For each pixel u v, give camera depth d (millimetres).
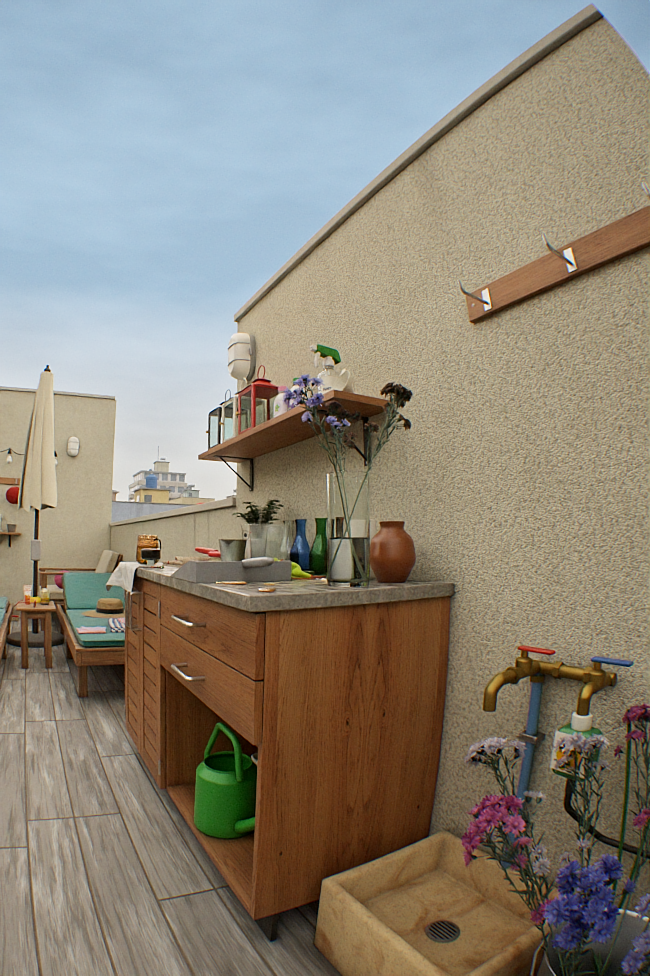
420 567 1111
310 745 844
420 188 1092
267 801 802
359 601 894
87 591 3796
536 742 720
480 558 941
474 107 865
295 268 1739
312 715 851
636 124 505
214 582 1073
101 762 1708
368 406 1211
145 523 3822
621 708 599
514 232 834
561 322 753
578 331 720
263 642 826
